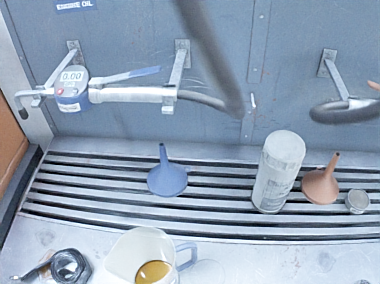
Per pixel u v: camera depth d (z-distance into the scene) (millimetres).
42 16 697
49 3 667
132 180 984
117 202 924
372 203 879
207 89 851
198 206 863
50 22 711
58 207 908
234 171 940
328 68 692
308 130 930
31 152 1074
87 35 742
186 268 724
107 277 705
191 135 1005
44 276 694
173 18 691
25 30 730
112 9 680
